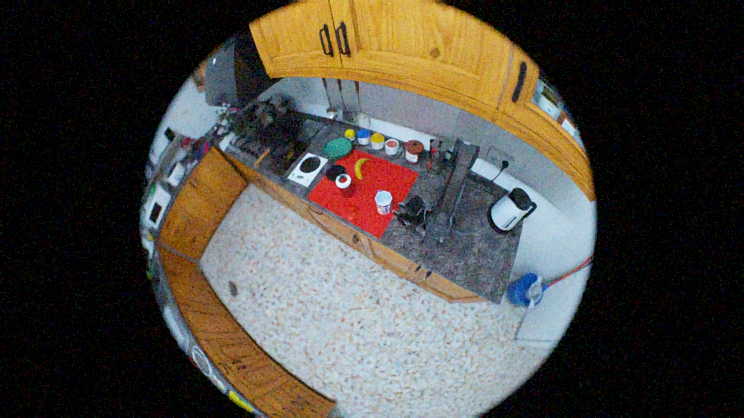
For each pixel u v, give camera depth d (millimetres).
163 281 868
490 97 326
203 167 1519
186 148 1295
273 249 1887
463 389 1096
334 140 1137
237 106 690
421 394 1152
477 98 353
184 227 1515
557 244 855
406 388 1205
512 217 712
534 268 1249
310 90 1081
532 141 337
